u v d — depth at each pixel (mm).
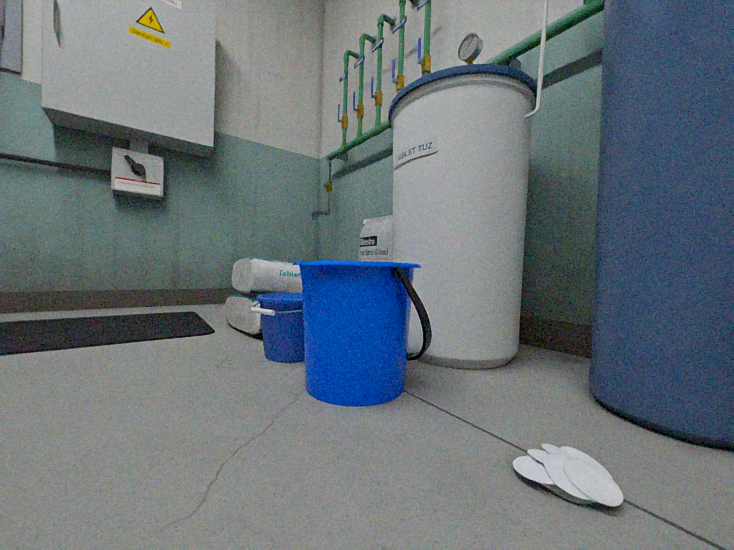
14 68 1371
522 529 297
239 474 364
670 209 469
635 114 512
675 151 466
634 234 509
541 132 1025
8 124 1377
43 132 1444
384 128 1552
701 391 445
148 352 846
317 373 570
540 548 277
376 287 540
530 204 1051
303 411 526
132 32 1473
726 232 433
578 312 930
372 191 1785
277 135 2129
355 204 1928
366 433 461
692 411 448
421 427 483
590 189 910
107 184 1589
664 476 381
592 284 902
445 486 353
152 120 1530
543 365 825
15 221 1398
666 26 477
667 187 472
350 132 1988
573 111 949
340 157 1969
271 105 2098
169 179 1752
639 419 497
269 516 304
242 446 420
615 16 556
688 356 453
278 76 2122
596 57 902
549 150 1004
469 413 535
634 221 510
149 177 1607
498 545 279
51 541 271
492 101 740
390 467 384
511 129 758
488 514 314
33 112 1423
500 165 751
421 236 799
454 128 751
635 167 510
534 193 1041
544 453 397
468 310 757
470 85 739
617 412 537
